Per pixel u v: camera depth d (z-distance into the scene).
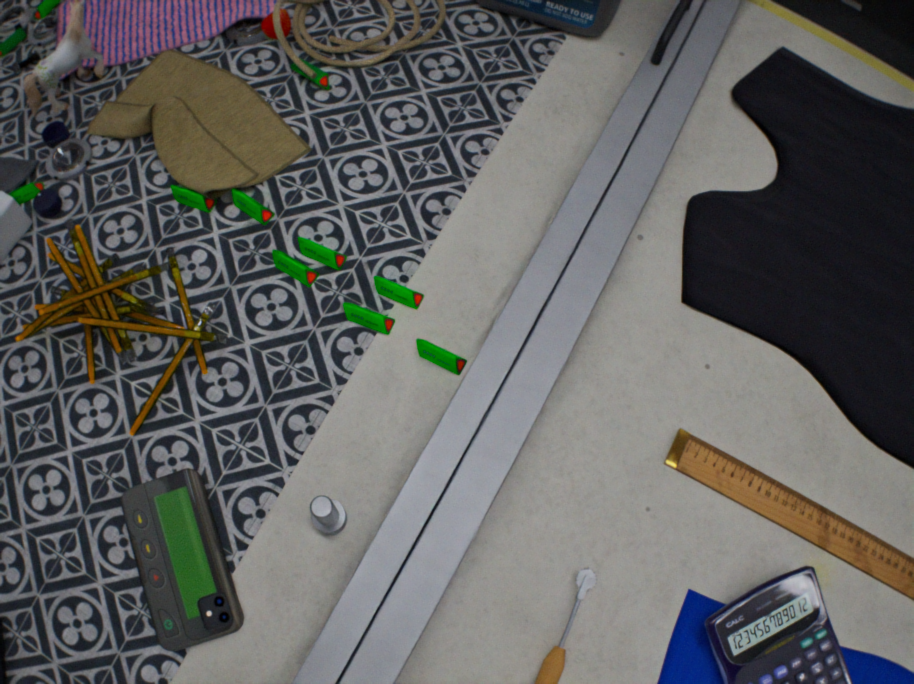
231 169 0.750
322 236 0.729
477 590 0.634
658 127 0.727
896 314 0.703
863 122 0.778
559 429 0.675
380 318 0.685
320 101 0.778
